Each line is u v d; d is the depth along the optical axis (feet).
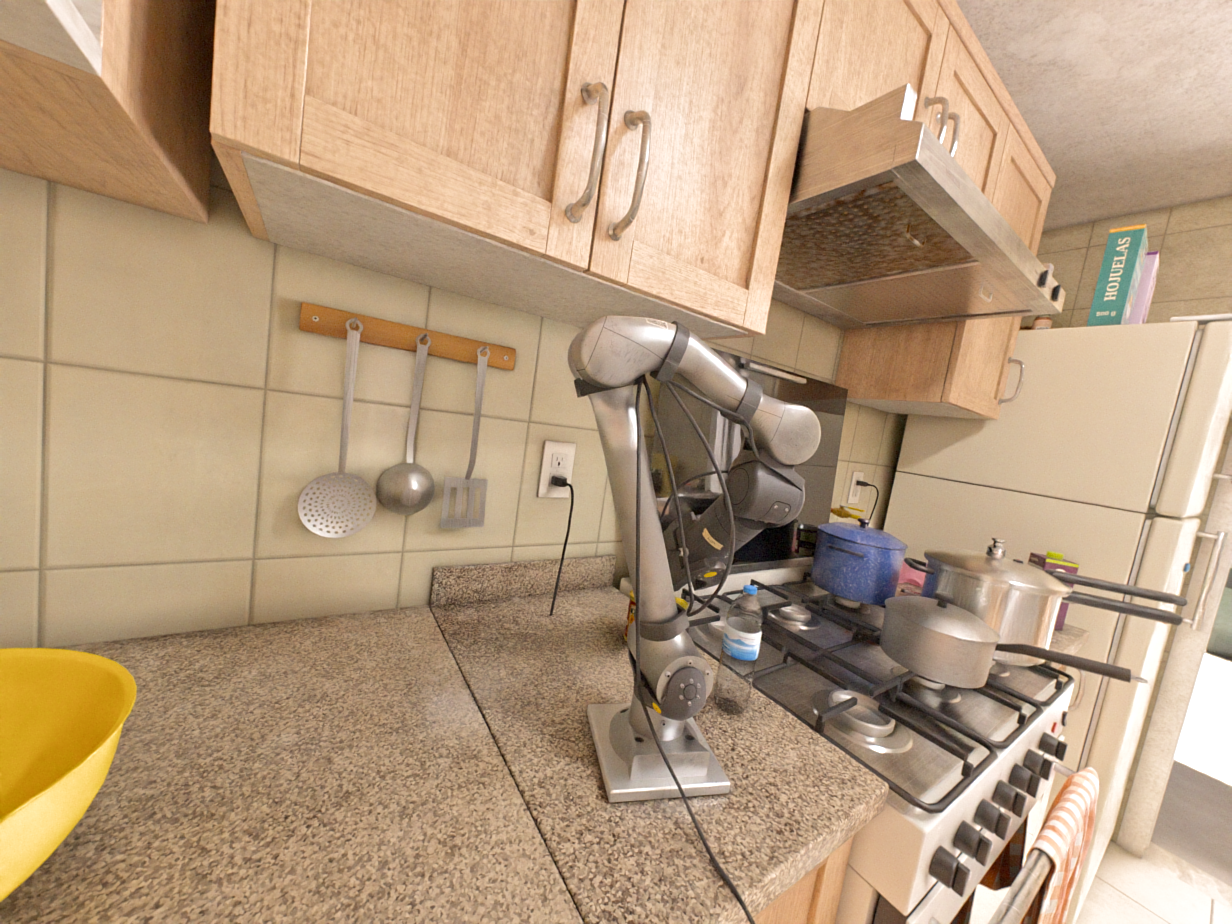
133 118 1.093
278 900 1.065
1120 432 3.965
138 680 1.697
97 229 1.702
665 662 1.522
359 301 2.210
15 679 1.204
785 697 2.371
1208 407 3.585
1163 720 5.155
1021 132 3.722
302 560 2.254
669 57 1.805
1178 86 3.797
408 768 1.486
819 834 1.469
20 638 1.762
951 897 1.967
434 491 2.562
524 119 1.531
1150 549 3.781
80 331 1.720
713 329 2.394
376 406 2.327
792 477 1.630
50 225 1.638
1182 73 3.676
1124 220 5.680
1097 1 3.229
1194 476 3.625
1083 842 2.620
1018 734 2.264
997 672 3.024
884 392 4.247
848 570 3.647
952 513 4.949
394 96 1.316
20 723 1.199
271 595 2.204
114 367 1.785
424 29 1.331
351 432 2.282
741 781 1.644
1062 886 2.372
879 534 3.713
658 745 1.512
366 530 2.396
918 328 4.043
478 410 2.492
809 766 1.773
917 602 2.729
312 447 2.200
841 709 2.125
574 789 1.501
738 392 1.554
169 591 1.989
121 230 1.736
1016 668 3.156
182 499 1.963
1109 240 4.181
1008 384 4.625
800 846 1.415
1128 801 5.328
